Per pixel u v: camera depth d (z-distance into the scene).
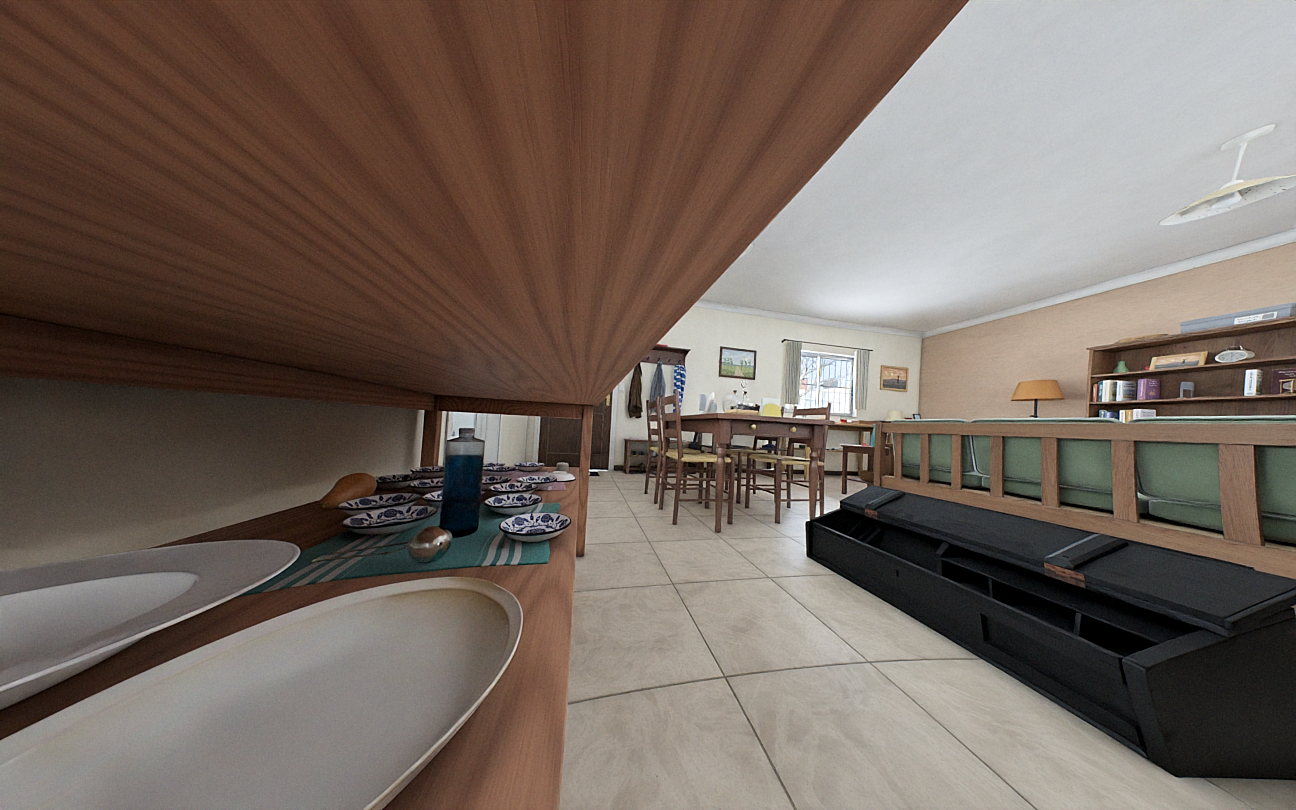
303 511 0.696
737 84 0.086
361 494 0.767
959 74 1.819
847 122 0.095
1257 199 2.408
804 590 1.262
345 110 0.105
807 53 0.081
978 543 1.157
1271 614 0.866
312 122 0.111
